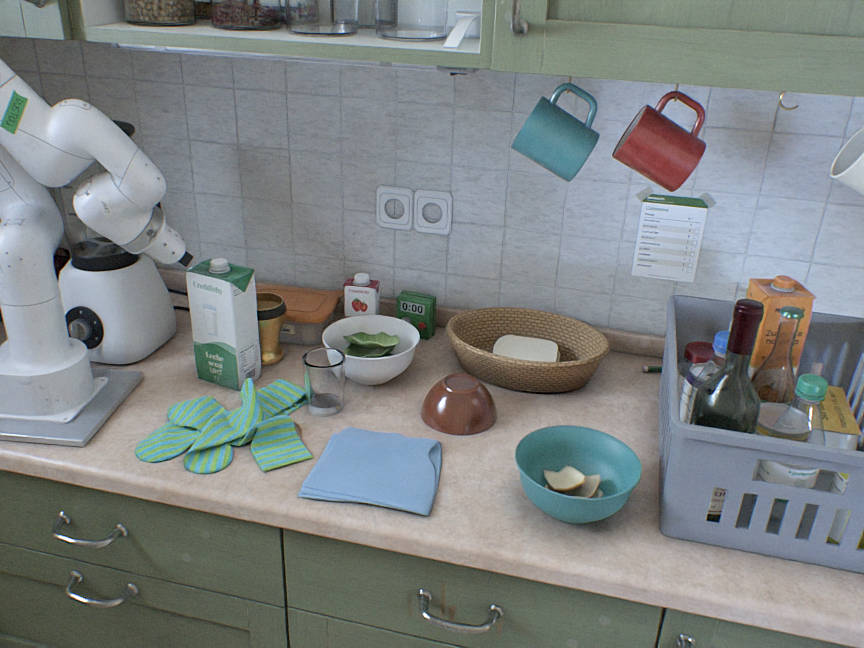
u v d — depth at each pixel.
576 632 1.002
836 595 0.905
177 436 1.138
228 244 1.563
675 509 0.962
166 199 1.556
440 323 1.500
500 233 1.410
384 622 1.082
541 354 1.327
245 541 1.084
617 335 1.419
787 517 0.927
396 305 1.508
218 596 1.146
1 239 1.058
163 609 1.191
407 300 1.429
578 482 1.013
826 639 0.884
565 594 0.980
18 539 1.207
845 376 1.222
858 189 1.002
